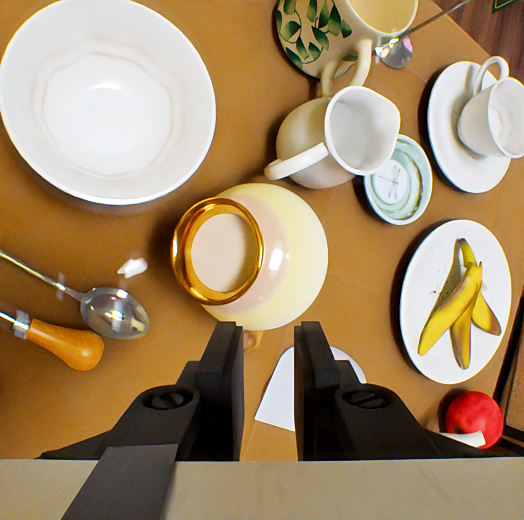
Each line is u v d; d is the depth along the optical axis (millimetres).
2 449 306
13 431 309
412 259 453
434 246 473
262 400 400
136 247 343
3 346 303
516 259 570
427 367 473
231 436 84
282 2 370
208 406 82
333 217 428
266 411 402
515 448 986
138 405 73
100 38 288
